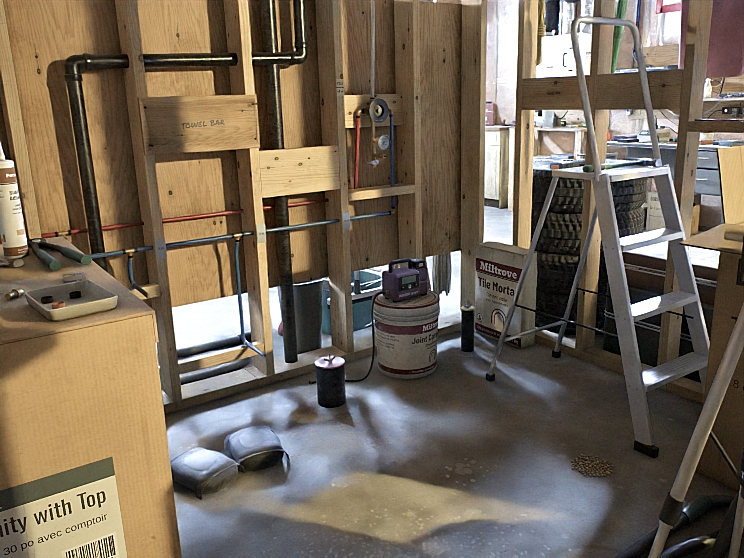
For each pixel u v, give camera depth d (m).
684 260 2.391
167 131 2.351
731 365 1.030
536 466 2.137
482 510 1.919
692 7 2.302
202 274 2.700
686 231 2.523
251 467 2.151
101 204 2.425
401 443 2.305
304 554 1.756
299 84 2.777
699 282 2.618
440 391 2.704
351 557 1.738
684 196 2.467
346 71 2.891
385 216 3.167
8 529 1.000
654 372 2.276
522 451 2.229
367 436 2.360
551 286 3.261
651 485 2.015
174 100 2.343
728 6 2.317
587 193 2.801
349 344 3.021
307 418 2.508
